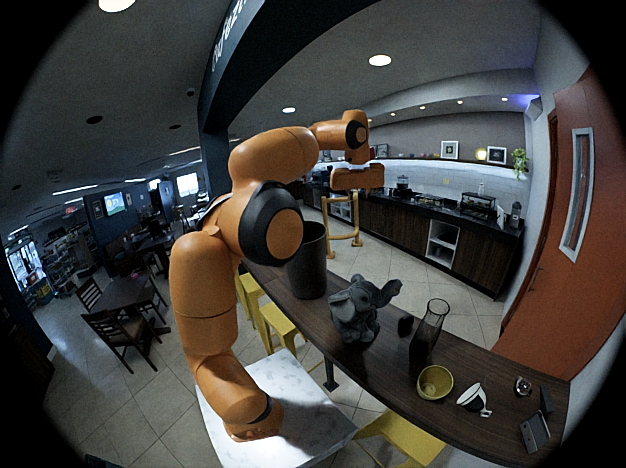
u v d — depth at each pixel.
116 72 0.440
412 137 2.822
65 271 2.375
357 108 2.993
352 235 3.101
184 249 0.200
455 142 2.044
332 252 3.331
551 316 0.299
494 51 0.475
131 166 3.418
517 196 1.398
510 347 0.558
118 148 1.834
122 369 0.924
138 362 1.106
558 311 0.259
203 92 1.237
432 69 1.208
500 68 0.644
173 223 7.650
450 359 0.385
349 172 0.596
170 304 2.157
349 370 0.446
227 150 1.847
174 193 8.309
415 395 0.319
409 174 3.181
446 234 2.524
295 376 0.550
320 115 3.532
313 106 2.863
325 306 0.731
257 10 0.276
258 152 0.248
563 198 0.301
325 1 0.261
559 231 0.343
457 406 0.237
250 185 0.254
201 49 0.749
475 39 0.472
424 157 2.559
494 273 1.512
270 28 0.387
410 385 0.354
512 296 1.193
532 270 0.861
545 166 0.681
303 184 6.901
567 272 0.256
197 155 5.714
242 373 0.262
